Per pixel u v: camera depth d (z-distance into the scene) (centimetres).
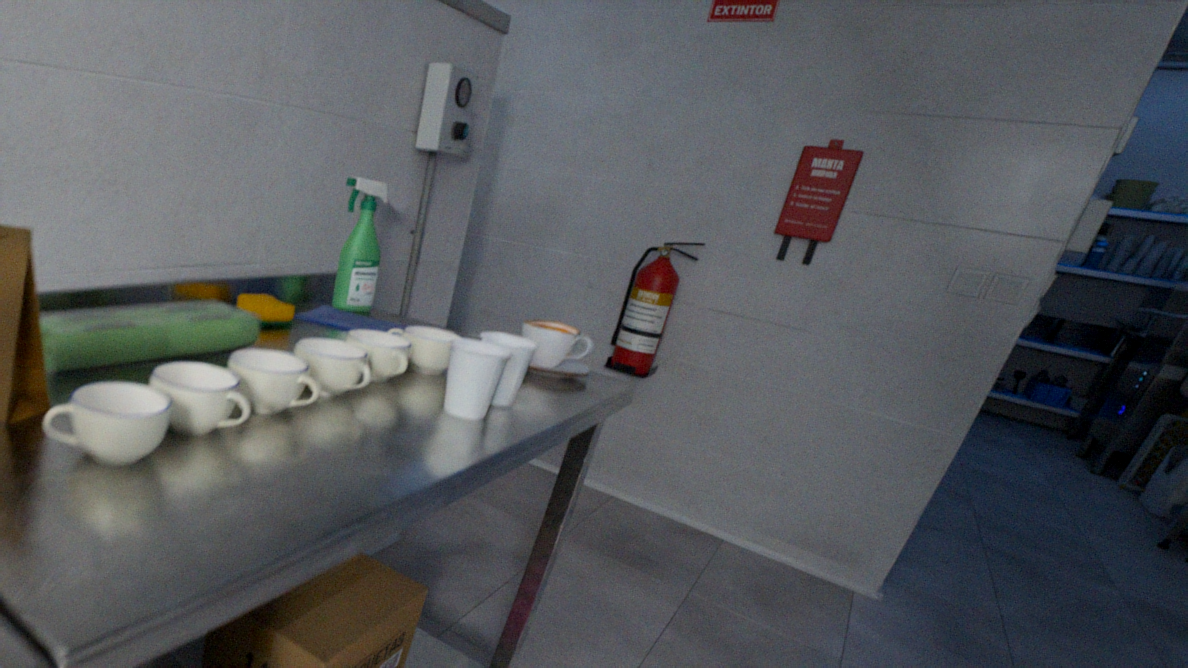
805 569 233.0
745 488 245.0
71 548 51.6
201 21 111.9
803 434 227.4
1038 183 169.9
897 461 207.9
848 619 205.0
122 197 115.3
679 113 235.5
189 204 125.2
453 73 152.1
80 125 105.2
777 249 222.3
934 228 189.4
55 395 81.5
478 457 74.6
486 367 82.7
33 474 62.3
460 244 195.3
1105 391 462.5
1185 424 335.2
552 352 109.4
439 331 108.0
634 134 248.6
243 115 125.5
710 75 225.2
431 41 153.6
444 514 254.7
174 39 109.9
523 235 290.9
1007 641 197.7
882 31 187.8
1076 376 473.5
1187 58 397.9
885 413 208.1
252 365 86.4
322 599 129.7
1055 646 196.1
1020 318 178.6
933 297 193.0
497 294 306.0
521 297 297.8
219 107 121.2
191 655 142.8
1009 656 189.7
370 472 68.6
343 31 134.0
